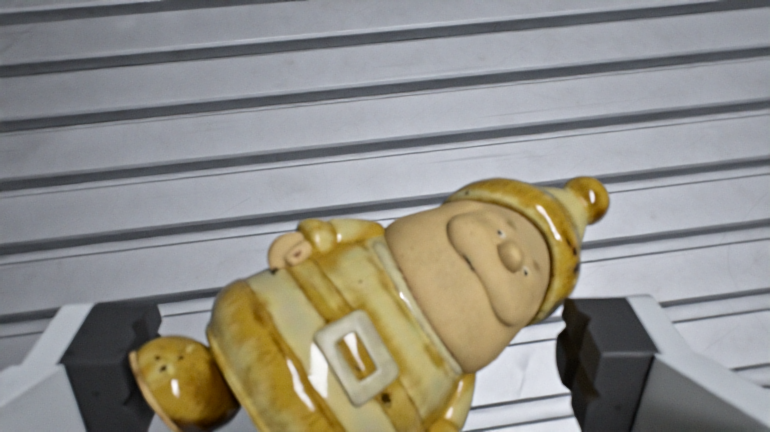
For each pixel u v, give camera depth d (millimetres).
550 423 259
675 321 279
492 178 112
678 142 311
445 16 334
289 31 326
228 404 95
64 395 89
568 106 316
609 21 352
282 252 101
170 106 309
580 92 320
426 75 320
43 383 85
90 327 95
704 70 328
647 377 93
